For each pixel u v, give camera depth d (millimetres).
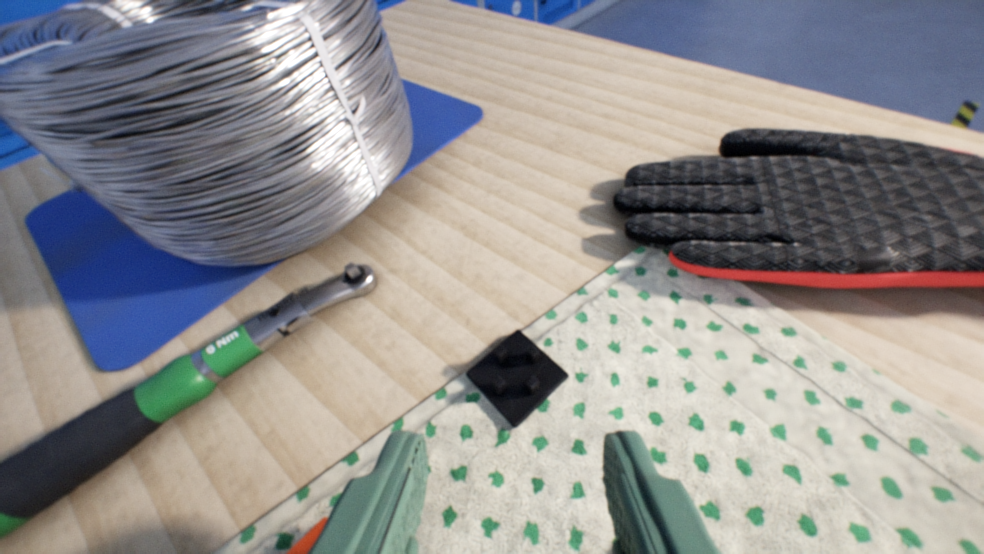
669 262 244
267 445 200
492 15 538
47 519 188
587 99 378
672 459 176
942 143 290
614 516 116
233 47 174
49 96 164
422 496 128
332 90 222
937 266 194
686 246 225
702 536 86
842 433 175
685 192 254
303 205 237
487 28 512
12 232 335
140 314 259
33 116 171
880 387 186
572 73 413
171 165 192
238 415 211
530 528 165
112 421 191
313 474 189
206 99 177
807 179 238
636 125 343
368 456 189
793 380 192
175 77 167
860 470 166
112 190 204
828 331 208
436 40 503
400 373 217
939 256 193
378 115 259
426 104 397
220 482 191
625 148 324
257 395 218
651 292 231
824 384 189
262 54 183
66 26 214
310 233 253
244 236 234
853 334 206
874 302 216
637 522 91
